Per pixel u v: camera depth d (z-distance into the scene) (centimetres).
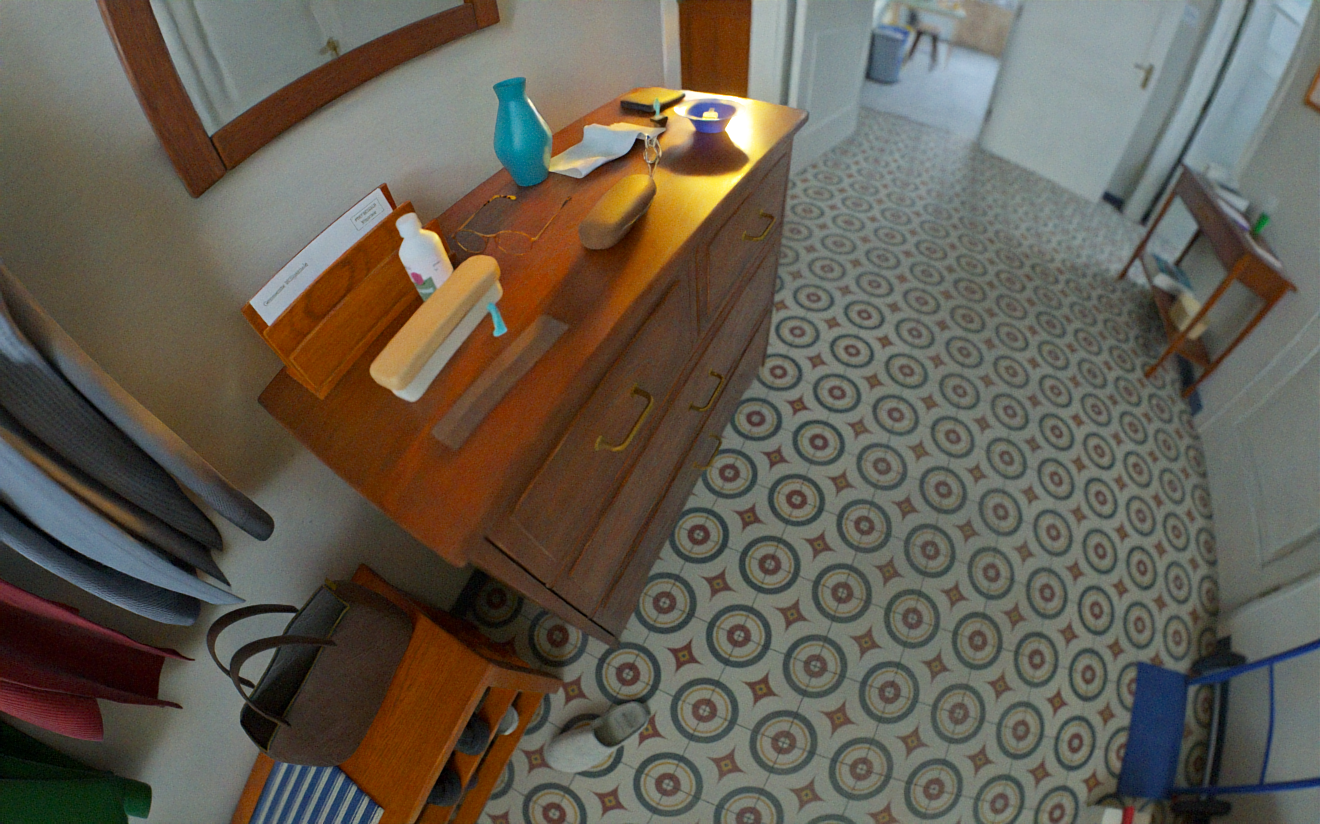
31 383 10.9
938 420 141.7
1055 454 134.6
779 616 110.1
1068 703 92.2
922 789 84.9
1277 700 57.3
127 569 21.9
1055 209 228.7
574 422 51.0
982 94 360.8
